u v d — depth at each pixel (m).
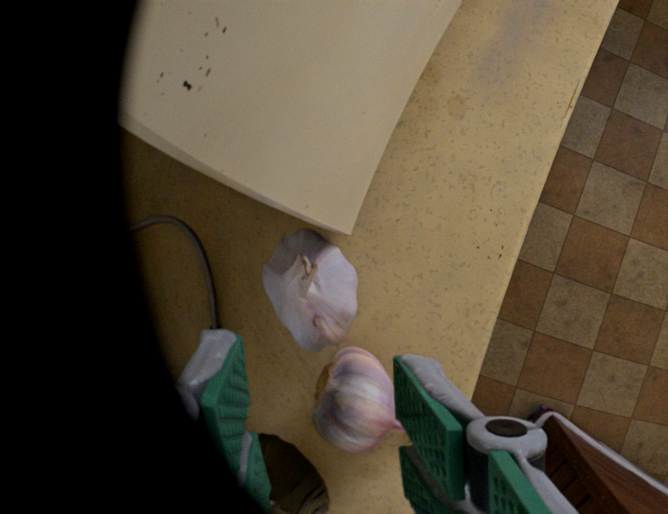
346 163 0.176
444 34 0.278
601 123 1.288
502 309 1.076
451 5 0.248
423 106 0.264
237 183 0.088
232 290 0.189
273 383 0.185
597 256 1.193
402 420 0.099
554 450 0.748
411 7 0.183
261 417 0.173
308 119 0.123
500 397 1.012
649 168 1.303
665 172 1.317
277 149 0.107
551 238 1.164
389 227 0.240
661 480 1.078
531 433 0.079
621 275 1.201
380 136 0.215
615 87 1.329
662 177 1.310
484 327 0.245
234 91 0.075
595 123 1.282
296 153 0.122
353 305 0.197
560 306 1.127
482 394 0.999
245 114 0.083
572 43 0.308
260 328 0.191
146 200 0.170
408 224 0.244
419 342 0.229
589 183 1.235
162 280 0.164
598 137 1.275
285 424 0.179
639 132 1.320
